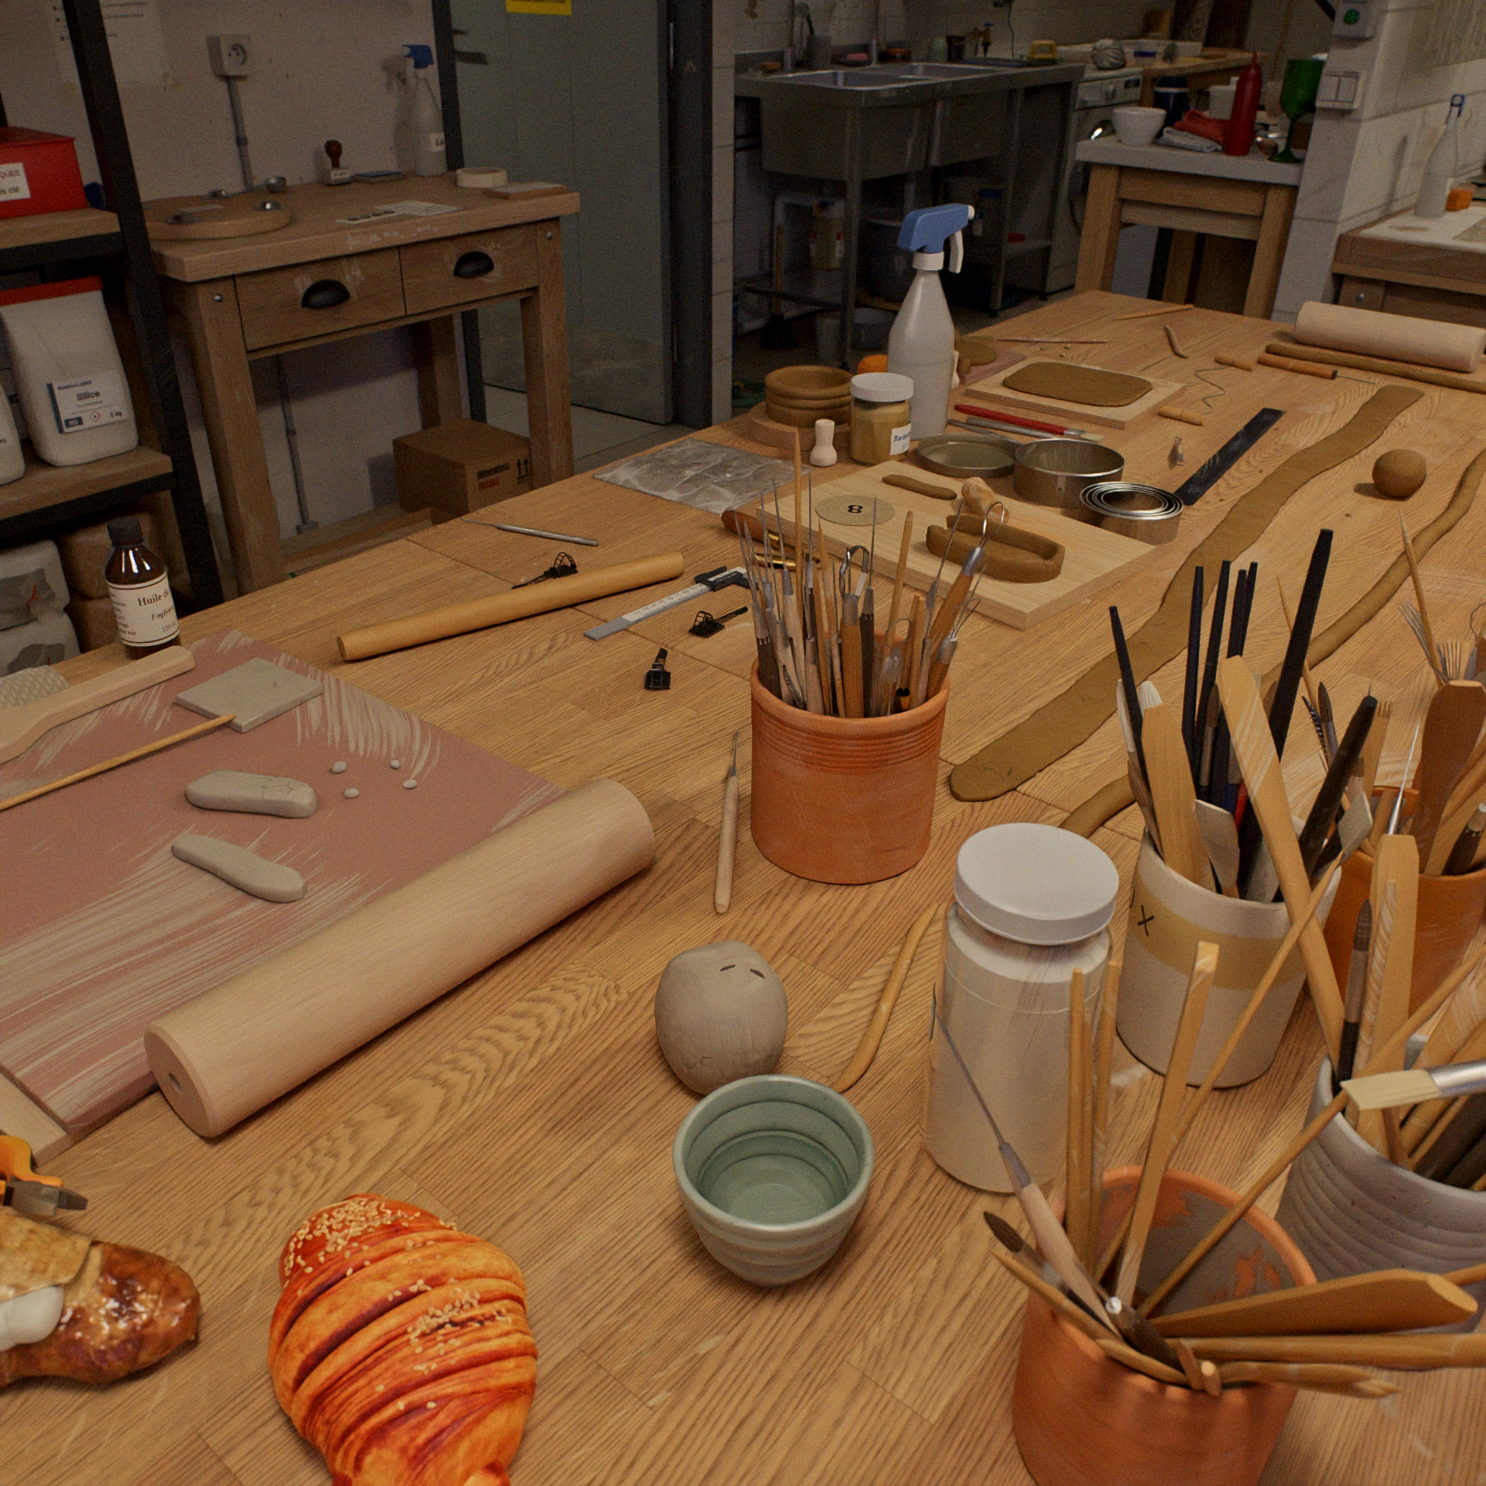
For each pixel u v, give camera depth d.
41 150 2.050
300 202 2.597
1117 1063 0.704
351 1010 0.670
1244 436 1.597
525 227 2.700
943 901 0.821
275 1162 0.640
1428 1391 0.547
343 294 2.404
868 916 0.807
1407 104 2.928
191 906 0.774
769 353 4.848
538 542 1.293
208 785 0.857
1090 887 0.559
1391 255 2.820
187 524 2.371
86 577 2.373
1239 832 0.689
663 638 1.121
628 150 3.749
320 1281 0.522
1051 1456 0.491
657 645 1.110
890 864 0.831
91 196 2.404
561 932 0.790
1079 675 1.075
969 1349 0.560
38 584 2.287
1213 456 1.533
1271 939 0.627
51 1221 0.609
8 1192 0.561
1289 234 2.914
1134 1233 0.477
